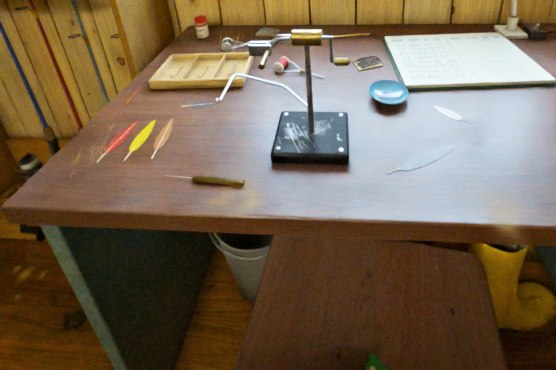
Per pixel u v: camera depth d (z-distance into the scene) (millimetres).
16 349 855
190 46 839
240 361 496
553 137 504
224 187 444
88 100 1102
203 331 874
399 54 737
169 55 799
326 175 456
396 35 853
